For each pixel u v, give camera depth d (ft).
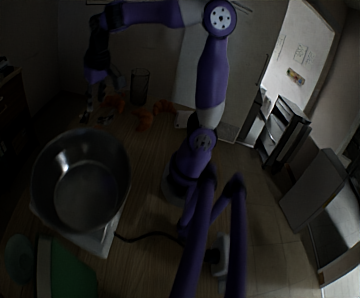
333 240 4.289
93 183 1.160
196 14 0.729
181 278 0.290
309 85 6.235
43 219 0.605
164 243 1.219
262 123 10.330
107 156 1.284
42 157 0.887
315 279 3.028
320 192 3.675
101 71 1.094
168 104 2.552
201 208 0.472
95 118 2.072
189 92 6.260
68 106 6.308
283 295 2.819
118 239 1.128
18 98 2.860
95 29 0.822
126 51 5.615
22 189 3.030
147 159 1.833
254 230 4.477
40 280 0.261
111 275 0.901
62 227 0.763
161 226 1.325
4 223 2.013
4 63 2.148
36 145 4.249
